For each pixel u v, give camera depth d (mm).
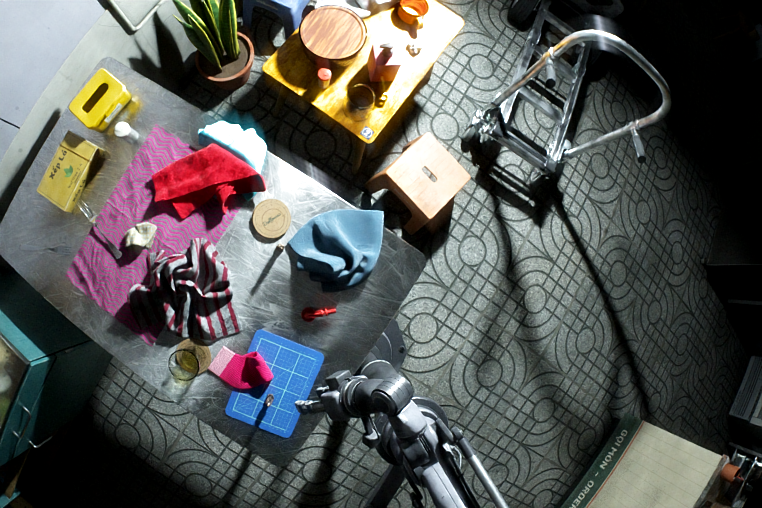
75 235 1000
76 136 969
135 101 1013
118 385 1716
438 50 1269
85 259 997
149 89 1014
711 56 1818
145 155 1007
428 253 1746
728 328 1746
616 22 1805
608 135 1176
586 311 1743
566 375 1731
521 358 1733
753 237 1292
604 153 1771
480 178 1759
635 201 1765
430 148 1479
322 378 992
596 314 1742
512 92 1324
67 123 1010
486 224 1753
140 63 1385
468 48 1782
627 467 1372
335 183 1753
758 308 1350
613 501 1308
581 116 1777
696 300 1750
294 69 1262
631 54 781
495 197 1757
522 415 1723
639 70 1795
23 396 979
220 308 991
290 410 986
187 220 1002
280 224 997
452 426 1720
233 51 1514
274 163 1009
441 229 1750
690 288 1752
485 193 1757
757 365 1642
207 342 993
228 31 1348
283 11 1491
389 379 589
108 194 1004
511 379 1729
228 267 1000
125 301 994
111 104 944
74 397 1434
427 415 806
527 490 1709
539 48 1511
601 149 1772
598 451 1668
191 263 988
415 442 563
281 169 1009
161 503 1696
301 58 1264
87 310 993
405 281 1002
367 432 663
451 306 1739
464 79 1776
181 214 997
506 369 1731
